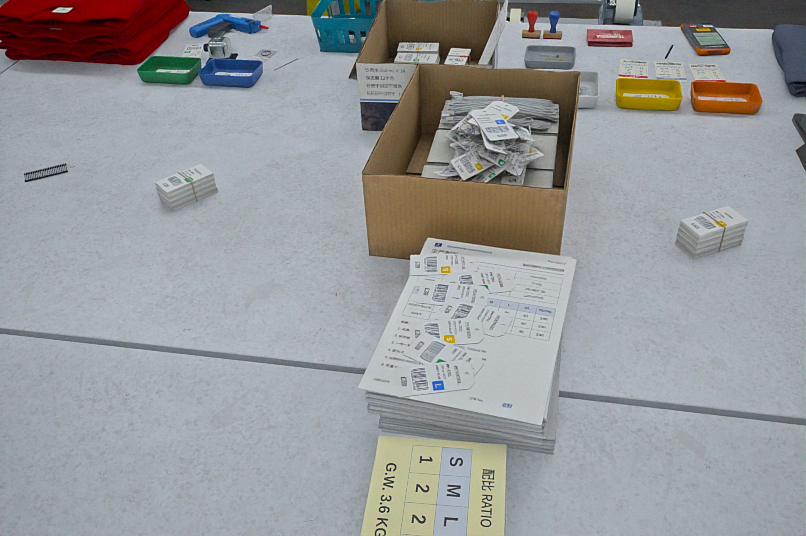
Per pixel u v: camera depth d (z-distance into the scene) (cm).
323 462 89.6
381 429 92.5
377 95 146.1
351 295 112.6
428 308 98.4
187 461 90.5
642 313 107.1
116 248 124.1
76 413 97.1
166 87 170.0
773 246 117.6
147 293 114.9
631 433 91.1
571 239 121.0
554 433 87.8
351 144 147.2
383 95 146.0
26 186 139.9
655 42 178.1
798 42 164.8
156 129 155.0
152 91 168.7
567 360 100.7
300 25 195.3
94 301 114.0
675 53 173.0
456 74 138.6
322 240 123.5
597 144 143.4
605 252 118.1
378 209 113.9
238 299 113.0
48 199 136.2
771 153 138.4
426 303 99.0
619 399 95.8
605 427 91.9
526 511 83.5
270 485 87.4
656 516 82.4
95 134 154.4
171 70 175.4
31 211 133.5
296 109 159.4
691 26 179.0
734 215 116.5
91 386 100.6
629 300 109.3
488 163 114.3
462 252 107.2
